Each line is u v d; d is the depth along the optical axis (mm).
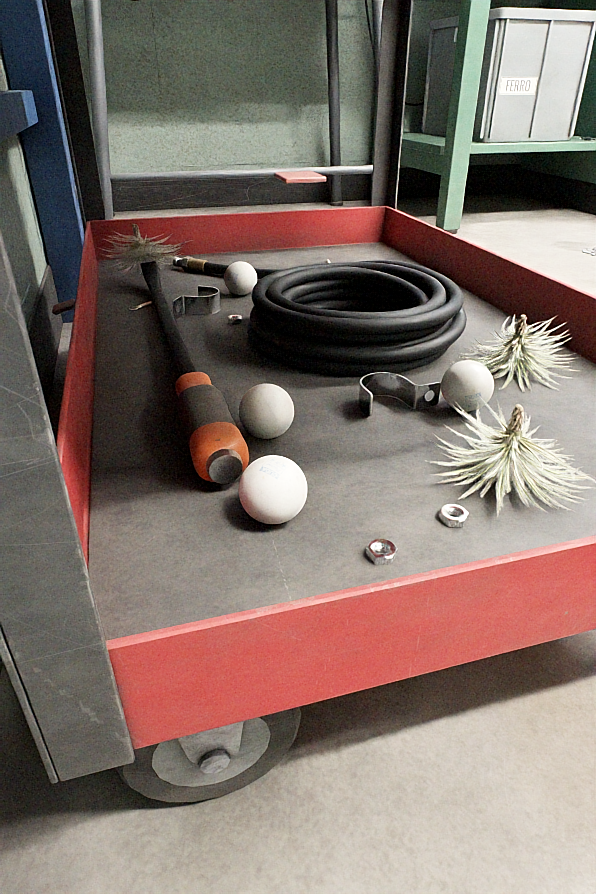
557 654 417
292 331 504
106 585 289
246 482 313
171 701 215
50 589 170
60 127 853
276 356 513
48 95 830
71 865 304
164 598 281
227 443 346
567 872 302
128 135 1770
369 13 1787
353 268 611
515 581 237
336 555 308
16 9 775
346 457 389
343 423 428
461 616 239
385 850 310
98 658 189
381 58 801
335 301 630
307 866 304
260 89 1806
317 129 1909
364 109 1918
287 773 345
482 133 1594
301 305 501
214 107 1796
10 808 327
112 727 207
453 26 1654
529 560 233
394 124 845
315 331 491
